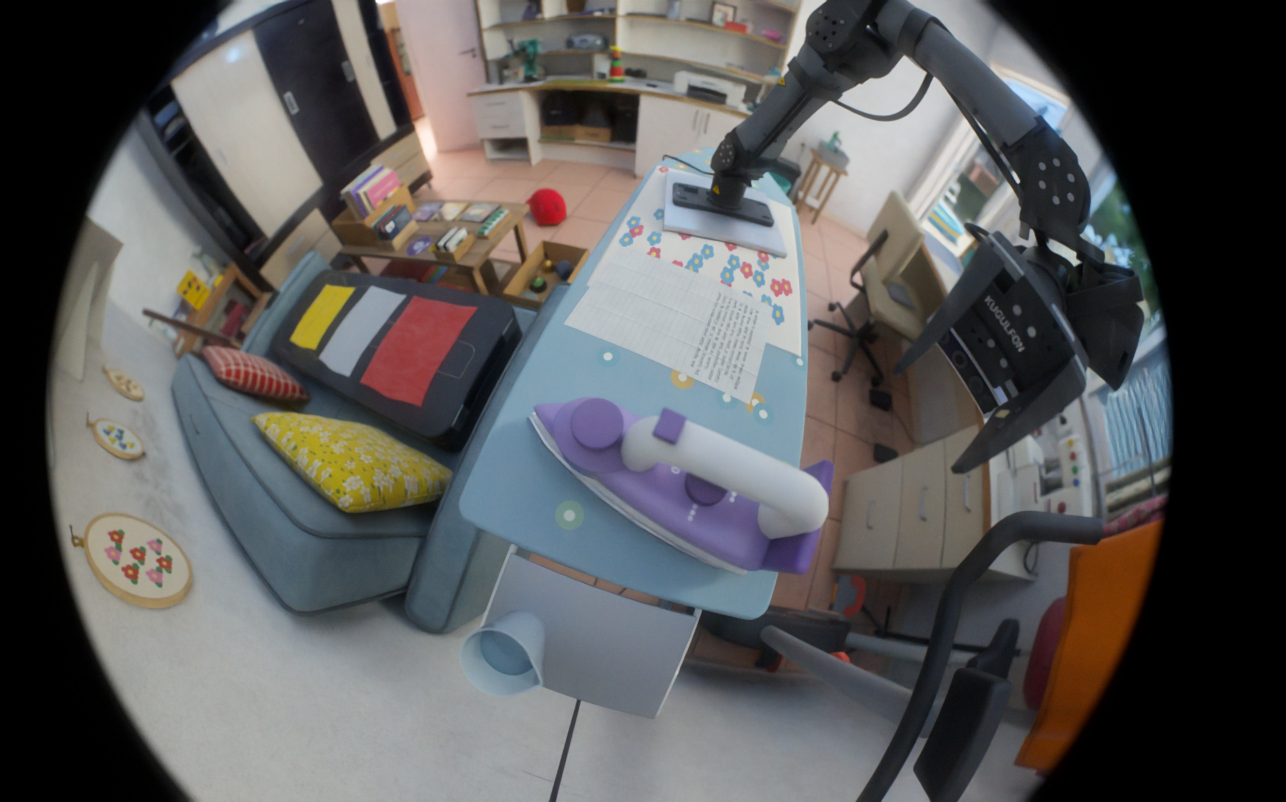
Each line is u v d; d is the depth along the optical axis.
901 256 0.704
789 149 1.579
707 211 0.448
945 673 0.481
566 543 0.282
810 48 0.122
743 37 0.890
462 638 0.533
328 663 0.229
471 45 1.162
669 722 0.439
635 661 0.253
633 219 0.447
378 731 0.177
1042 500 0.259
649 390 0.338
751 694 0.631
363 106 0.917
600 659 0.254
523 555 0.879
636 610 0.273
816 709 0.515
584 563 0.276
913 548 0.626
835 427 1.260
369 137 1.129
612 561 0.277
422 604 0.466
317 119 0.704
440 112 1.797
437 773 0.162
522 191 1.841
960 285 0.087
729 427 0.326
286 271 1.089
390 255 0.954
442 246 0.877
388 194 0.902
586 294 0.383
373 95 0.927
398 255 0.950
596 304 0.378
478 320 0.741
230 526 0.242
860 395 1.325
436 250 0.886
